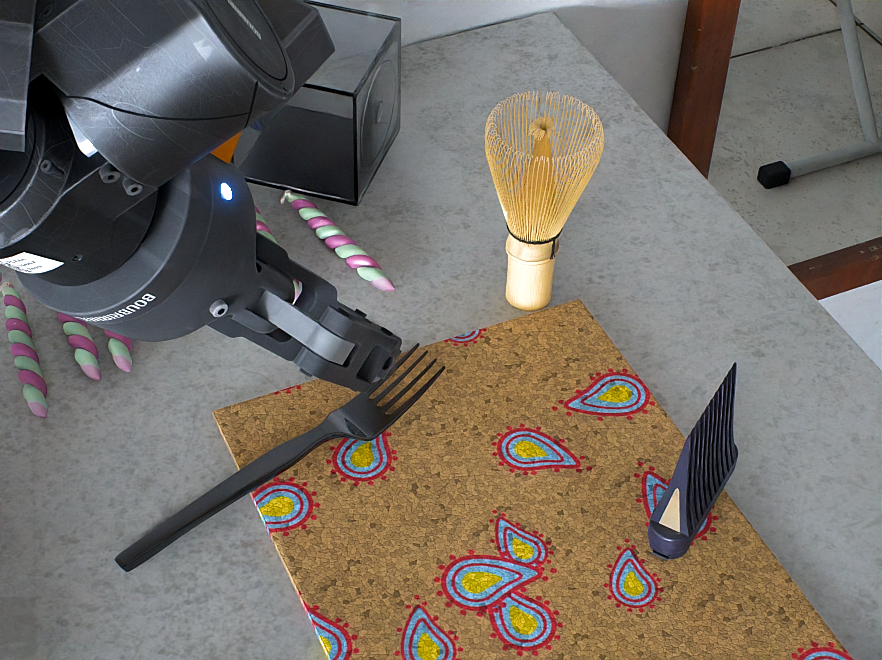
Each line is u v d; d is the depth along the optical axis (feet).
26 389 2.402
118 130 1.456
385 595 2.162
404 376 2.418
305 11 1.707
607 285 2.659
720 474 2.248
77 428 2.390
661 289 2.656
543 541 2.238
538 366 2.495
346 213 2.780
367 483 2.308
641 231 2.766
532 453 2.360
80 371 2.478
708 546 2.239
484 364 2.495
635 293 2.647
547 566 2.206
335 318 1.781
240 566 2.208
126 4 1.385
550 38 3.204
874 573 2.229
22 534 2.239
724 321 2.602
